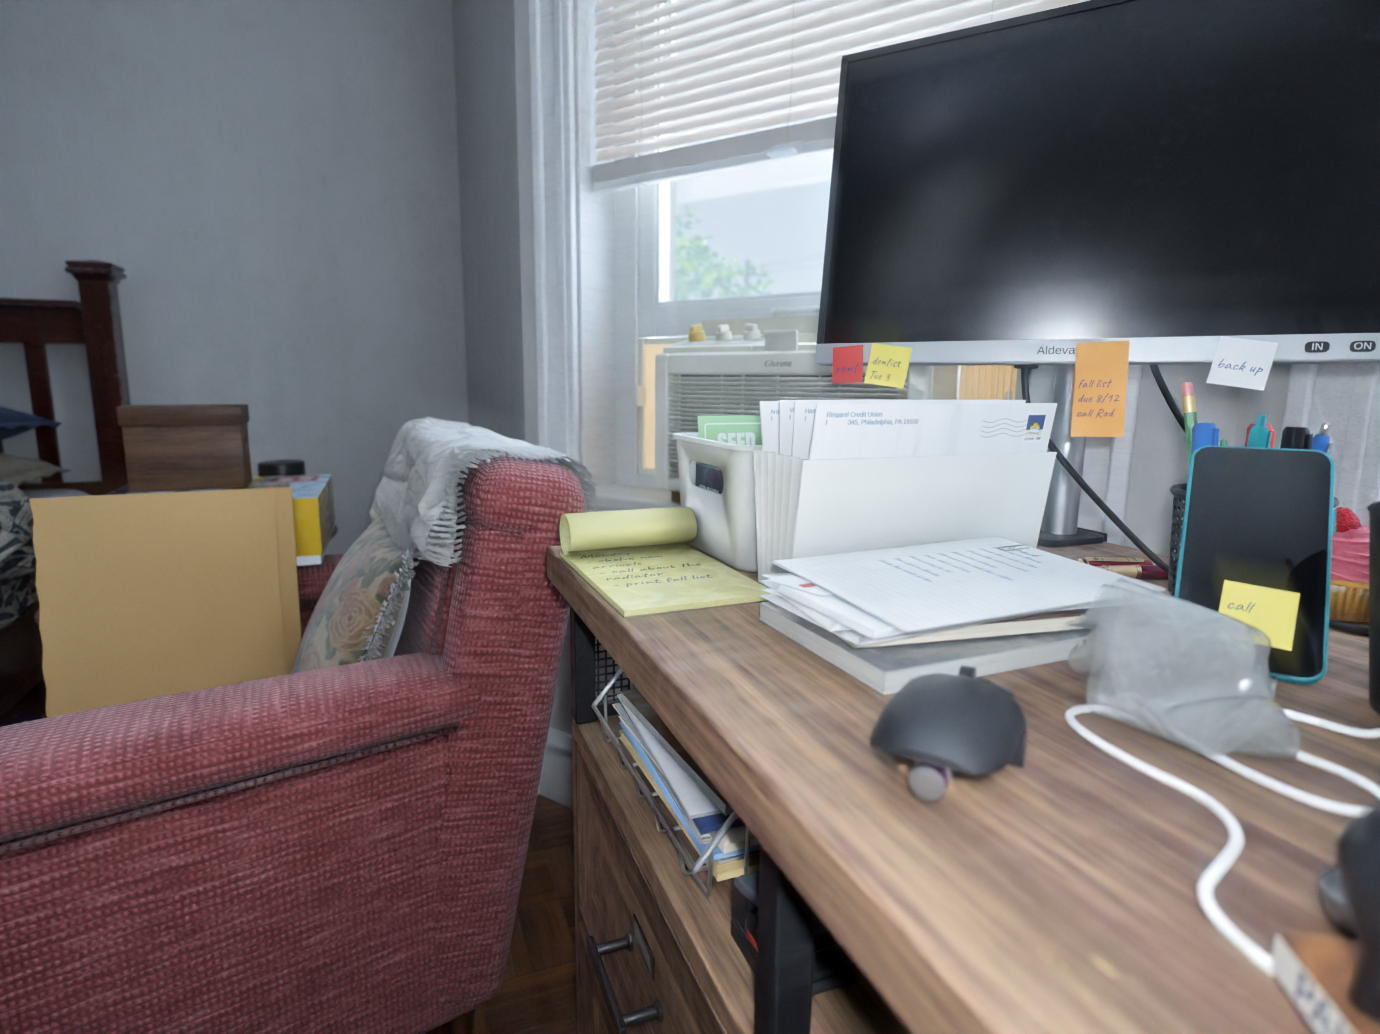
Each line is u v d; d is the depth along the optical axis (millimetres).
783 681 424
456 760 896
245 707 776
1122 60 603
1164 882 255
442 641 930
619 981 670
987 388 1151
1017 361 642
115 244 2267
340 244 2483
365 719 820
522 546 892
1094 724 373
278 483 1521
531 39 1384
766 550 615
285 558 1323
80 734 714
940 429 583
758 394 1183
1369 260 527
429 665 899
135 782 702
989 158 655
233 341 2417
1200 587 459
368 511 2646
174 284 2336
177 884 744
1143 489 948
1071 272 622
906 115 691
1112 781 320
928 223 681
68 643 1172
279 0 2318
